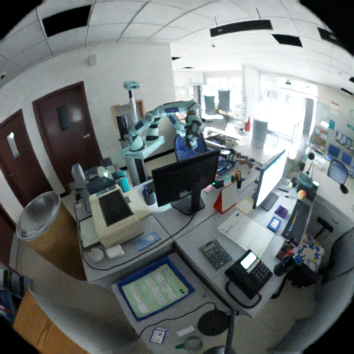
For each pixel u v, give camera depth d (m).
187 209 0.878
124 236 0.674
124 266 0.589
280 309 0.548
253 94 4.288
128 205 0.867
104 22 0.753
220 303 0.456
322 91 1.927
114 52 1.647
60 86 1.452
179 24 1.163
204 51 2.562
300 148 0.932
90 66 1.575
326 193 0.716
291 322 0.333
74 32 0.686
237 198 0.922
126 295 0.523
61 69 1.283
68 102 1.762
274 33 0.759
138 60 1.976
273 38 0.937
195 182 0.745
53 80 1.304
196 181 0.751
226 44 1.868
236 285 0.445
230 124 5.783
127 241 0.703
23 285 0.544
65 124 4.141
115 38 1.342
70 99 1.757
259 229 0.674
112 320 0.703
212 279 0.500
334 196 0.649
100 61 1.620
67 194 2.378
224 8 0.574
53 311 0.314
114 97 2.147
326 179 0.864
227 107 1.562
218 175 1.133
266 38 1.049
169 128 3.149
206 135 2.063
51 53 0.869
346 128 1.565
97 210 0.767
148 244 0.694
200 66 4.595
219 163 1.320
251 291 0.369
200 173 0.766
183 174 0.702
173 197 0.782
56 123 1.796
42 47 0.565
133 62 1.953
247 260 0.499
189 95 6.567
